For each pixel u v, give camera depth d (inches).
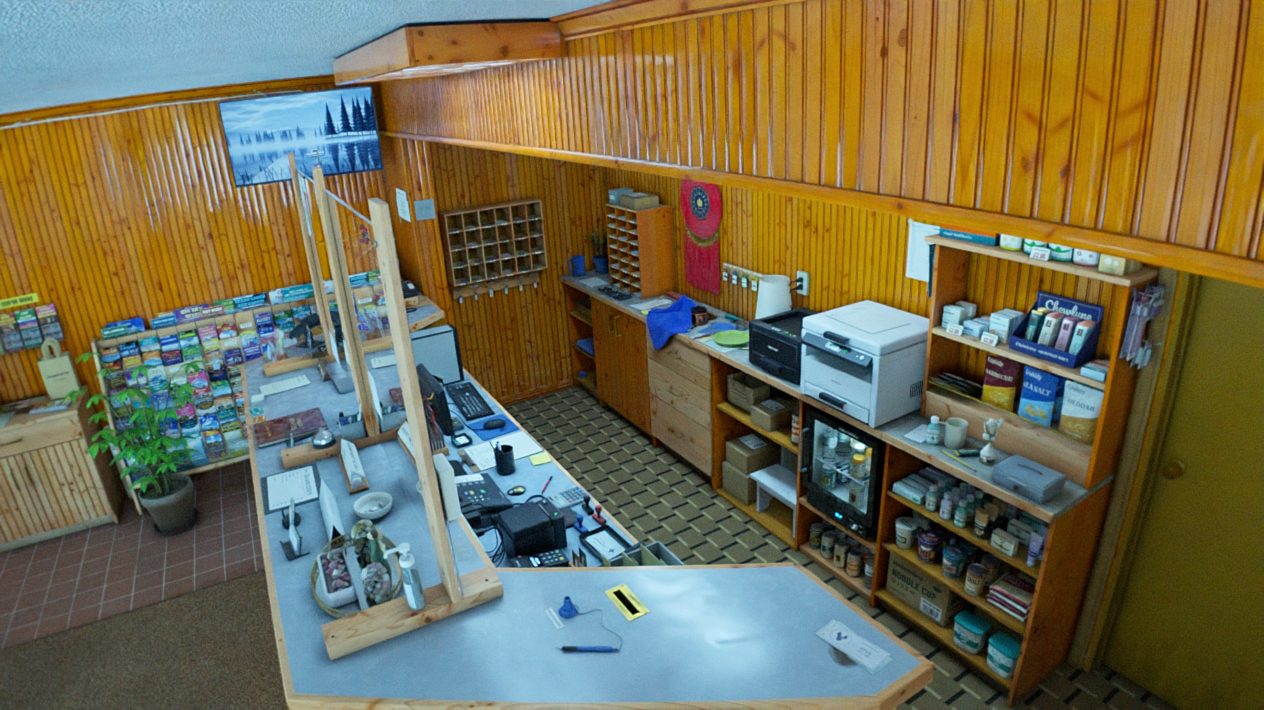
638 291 185.11
